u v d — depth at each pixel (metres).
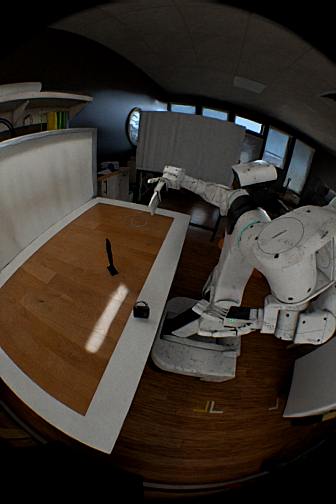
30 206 0.686
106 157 2.149
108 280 0.649
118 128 2.091
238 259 0.424
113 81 1.347
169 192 3.853
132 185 2.944
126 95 1.796
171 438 0.503
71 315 0.491
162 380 0.894
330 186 3.058
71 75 0.746
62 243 0.789
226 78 1.551
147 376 0.908
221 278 0.500
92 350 0.410
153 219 1.099
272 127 2.996
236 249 0.388
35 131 0.853
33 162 0.594
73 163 0.919
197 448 0.413
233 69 1.147
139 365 0.402
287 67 0.469
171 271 0.741
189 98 3.236
